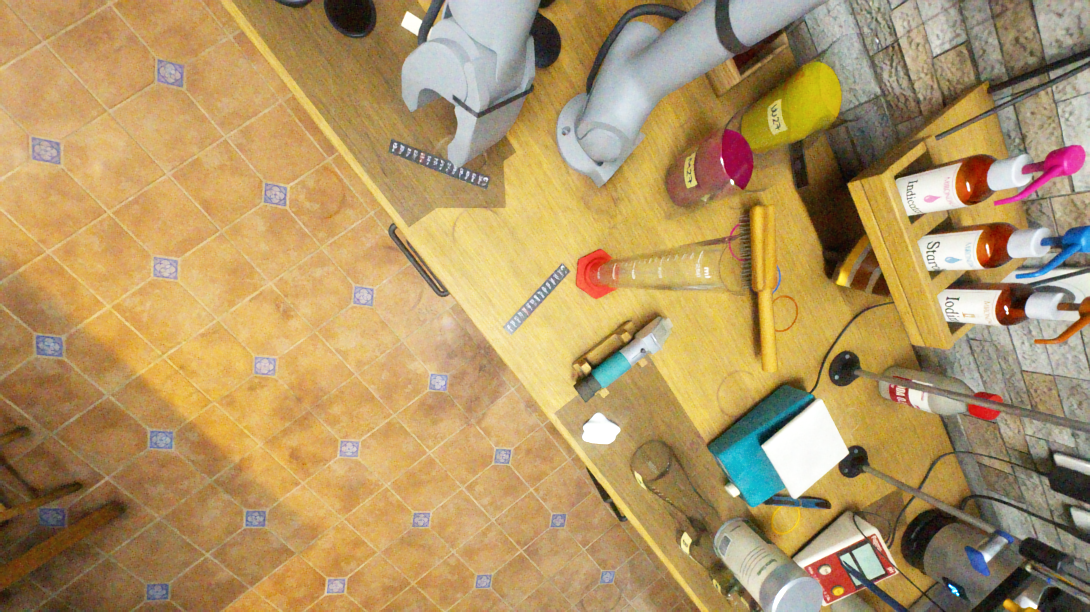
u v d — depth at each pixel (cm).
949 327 40.0
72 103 101.4
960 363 59.6
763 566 51.7
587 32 43.8
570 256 47.7
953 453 66.6
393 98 40.5
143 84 104.0
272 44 37.5
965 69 38.3
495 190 44.4
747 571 53.2
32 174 102.0
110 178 105.8
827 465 53.5
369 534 139.3
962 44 37.4
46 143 101.6
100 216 106.8
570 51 43.7
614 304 50.1
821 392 60.5
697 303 52.9
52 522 116.4
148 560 124.2
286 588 135.8
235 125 110.1
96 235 107.2
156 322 113.8
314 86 38.8
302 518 133.0
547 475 151.5
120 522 120.6
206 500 125.1
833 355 59.8
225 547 128.9
